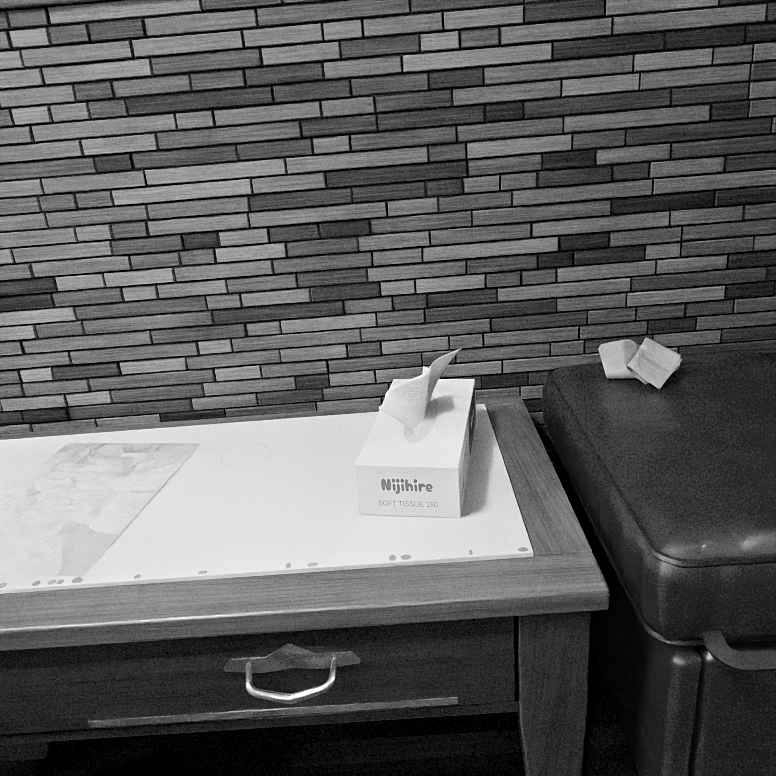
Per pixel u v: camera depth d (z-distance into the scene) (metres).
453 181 0.980
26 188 0.981
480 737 0.965
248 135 0.955
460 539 0.735
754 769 0.700
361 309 1.050
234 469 0.918
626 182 0.982
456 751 0.948
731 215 1.000
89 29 0.908
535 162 0.971
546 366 1.086
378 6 0.896
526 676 0.697
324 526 0.778
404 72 0.929
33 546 0.785
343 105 0.942
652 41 0.914
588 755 0.926
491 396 1.104
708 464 0.732
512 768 0.918
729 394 0.896
